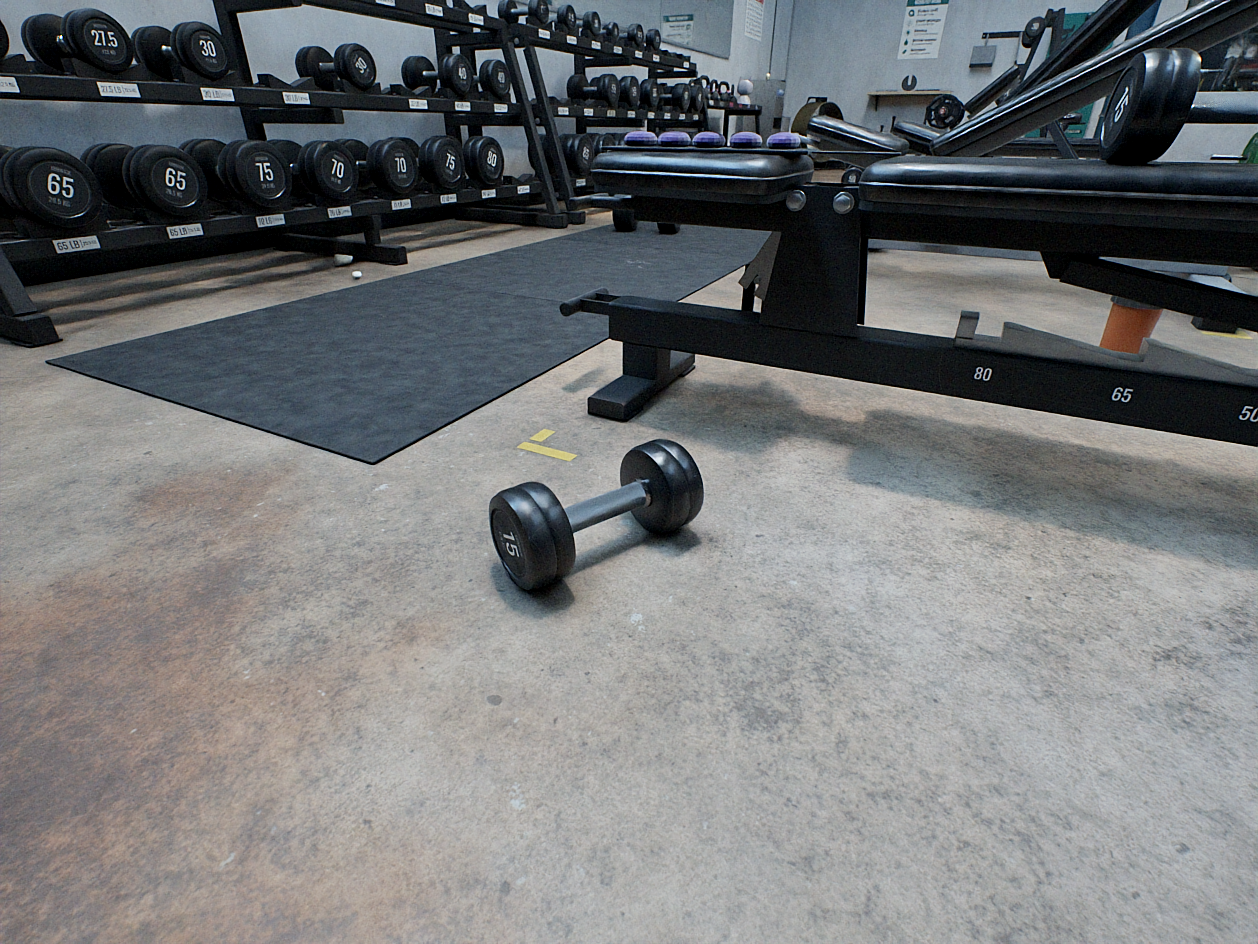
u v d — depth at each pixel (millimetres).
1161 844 462
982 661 621
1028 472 966
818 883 437
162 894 427
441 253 2590
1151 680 601
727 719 557
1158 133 705
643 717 558
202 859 448
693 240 2907
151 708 563
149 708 563
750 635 650
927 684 594
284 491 898
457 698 575
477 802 487
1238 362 1438
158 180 1680
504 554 714
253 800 487
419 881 436
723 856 452
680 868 445
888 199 805
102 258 2169
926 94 7649
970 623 669
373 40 2898
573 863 447
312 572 736
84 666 606
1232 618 679
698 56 5924
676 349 1155
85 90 1601
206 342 1488
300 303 1821
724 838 464
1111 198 705
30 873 438
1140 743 539
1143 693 587
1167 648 638
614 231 3139
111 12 2044
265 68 2506
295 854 451
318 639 640
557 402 1197
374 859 448
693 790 497
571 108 3433
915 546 792
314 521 830
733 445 1040
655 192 968
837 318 992
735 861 449
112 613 671
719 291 2025
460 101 2718
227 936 405
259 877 437
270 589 708
